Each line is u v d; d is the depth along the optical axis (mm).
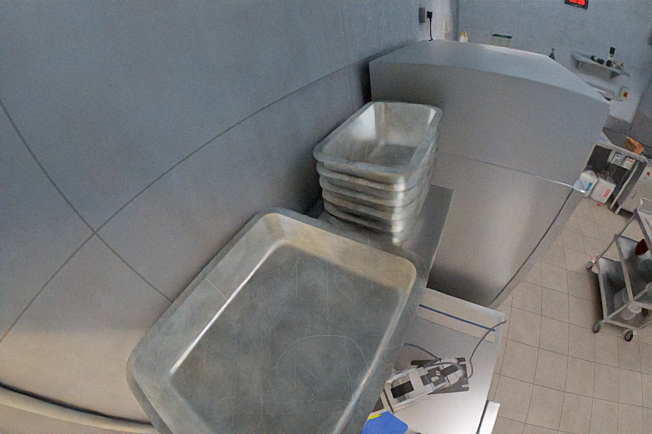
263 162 396
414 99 564
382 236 392
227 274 315
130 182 214
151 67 194
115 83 167
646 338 941
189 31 213
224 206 347
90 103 152
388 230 364
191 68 236
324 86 481
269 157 405
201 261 330
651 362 789
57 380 136
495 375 1284
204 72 252
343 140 404
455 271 916
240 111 323
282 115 401
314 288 326
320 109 493
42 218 133
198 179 295
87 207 175
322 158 335
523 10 1812
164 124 231
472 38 2402
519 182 544
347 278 331
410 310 223
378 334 266
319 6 382
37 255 130
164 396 195
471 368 663
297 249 380
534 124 433
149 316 261
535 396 1078
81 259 175
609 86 1672
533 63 527
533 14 1773
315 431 192
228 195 349
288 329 285
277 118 393
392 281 307
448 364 579
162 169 245
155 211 250
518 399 1108
